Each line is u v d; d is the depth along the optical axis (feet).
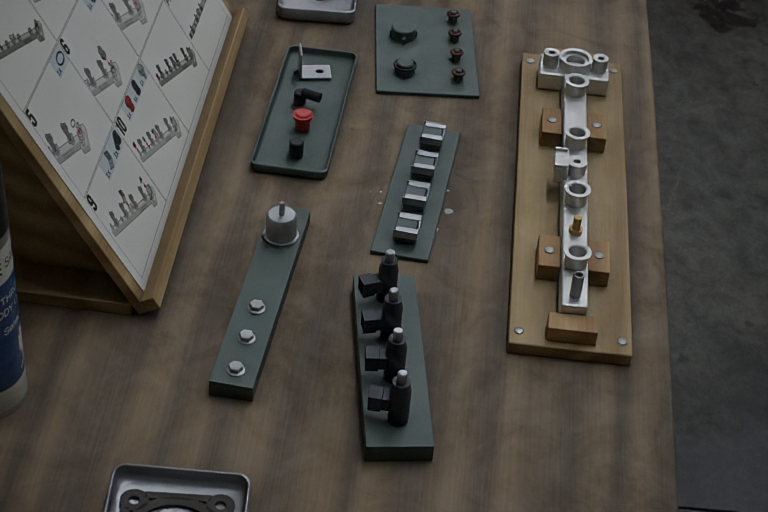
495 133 4.894
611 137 4.854
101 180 4.116
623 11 5.511
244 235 4.442
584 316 4.150
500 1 5.500
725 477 7.758
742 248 9.148
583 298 4.165
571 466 3.856
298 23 5.302
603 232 4.496
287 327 4.169
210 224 4.469
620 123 4.915
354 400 3.982
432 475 3.806
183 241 4.405
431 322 4.220
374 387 3.832
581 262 4.227
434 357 4.119
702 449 7.897
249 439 3.856
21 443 3.788
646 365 4.147
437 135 4.764
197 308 4.201
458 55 5.136
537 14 5.451
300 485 3.754
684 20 11.062
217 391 3.950
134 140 4.345
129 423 3.867
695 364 8.372
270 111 4.881
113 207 4.134
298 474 3.780
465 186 4.680
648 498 3.790
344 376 4.044
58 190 3.911
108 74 4.313
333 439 3.875
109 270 4.066
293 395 3.980
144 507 3.642
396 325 4.037
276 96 4.951
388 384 3.959
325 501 3.721
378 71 5.088
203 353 4.073
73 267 4.222
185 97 4.714
